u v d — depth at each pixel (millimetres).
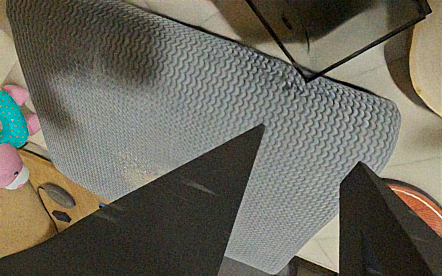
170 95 246
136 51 243
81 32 253
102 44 250
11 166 452
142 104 265
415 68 225
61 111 322
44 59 281
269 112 229
